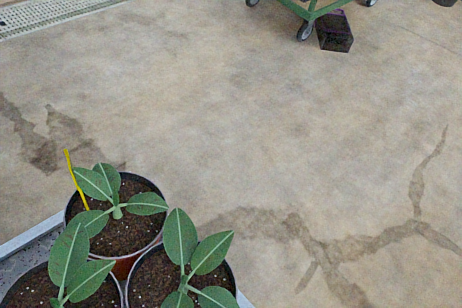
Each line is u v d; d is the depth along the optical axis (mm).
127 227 736
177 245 665
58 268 611
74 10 2685
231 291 693
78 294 572
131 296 661
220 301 637
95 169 757
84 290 569
